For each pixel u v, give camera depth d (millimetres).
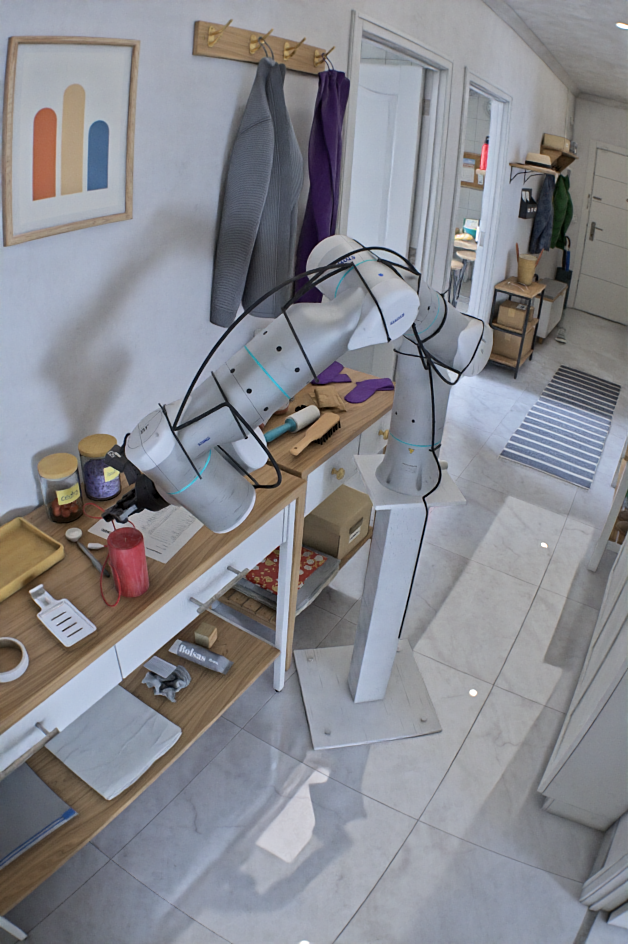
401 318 871
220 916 1186
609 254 5992
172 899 1214
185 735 1465
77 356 1285
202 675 1651
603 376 4619
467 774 1611
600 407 4027
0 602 1035
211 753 1650
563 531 2714
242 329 1791
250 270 1555
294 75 1521
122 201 1209
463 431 3527
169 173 1304
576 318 6161
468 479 3068
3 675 872
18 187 967
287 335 843
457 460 3228
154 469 868
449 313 1076
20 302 1096
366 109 2624
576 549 2596
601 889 1105
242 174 1410
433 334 1069
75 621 1016
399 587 1585
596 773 1310
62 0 823
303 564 2032
